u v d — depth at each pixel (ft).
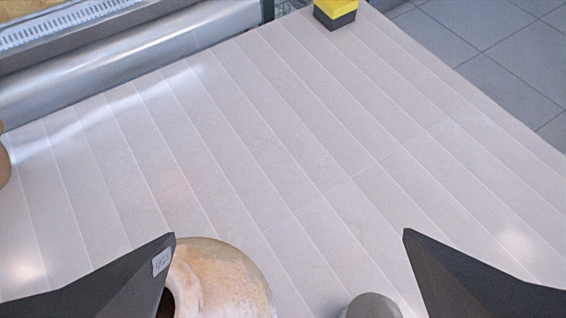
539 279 1.506
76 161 1.850
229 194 1.736
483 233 1.615
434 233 1.618
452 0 6.319
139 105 2.052
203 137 1.924
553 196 1.711
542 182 1.752
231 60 2.245
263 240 1.608
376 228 1.633
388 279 1.511
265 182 1.769
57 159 1.858
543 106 4.988
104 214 1.687
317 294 1.481
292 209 1.689
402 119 1.974
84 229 1.648
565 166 1.799
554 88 5.166
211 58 2.257
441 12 6.145
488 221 1.646
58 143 1.913
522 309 0.250
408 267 1.537
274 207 1.696
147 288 0.346
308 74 2.171
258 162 1.833
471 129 1.931
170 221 1.664
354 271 1.530
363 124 1.958
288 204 1.703
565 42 5.688
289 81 2.141
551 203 1.692
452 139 1.897
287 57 2.254
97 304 0.269
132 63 2.359
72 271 1.546
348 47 2.297
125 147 1.894
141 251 0.371
